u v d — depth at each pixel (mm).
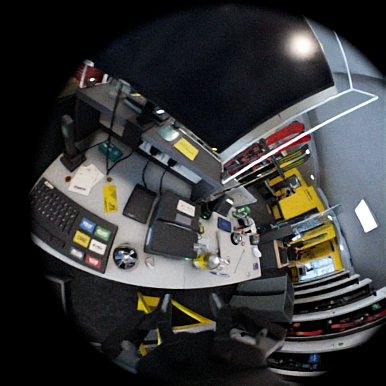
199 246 449
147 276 233
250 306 890
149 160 379
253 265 690
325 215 3553
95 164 200
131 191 305
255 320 59
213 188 410
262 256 1465
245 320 70
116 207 242
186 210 332
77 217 117
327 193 3079
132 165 334
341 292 857
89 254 117
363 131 533
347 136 891
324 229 3370
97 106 92
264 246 1524
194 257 279
